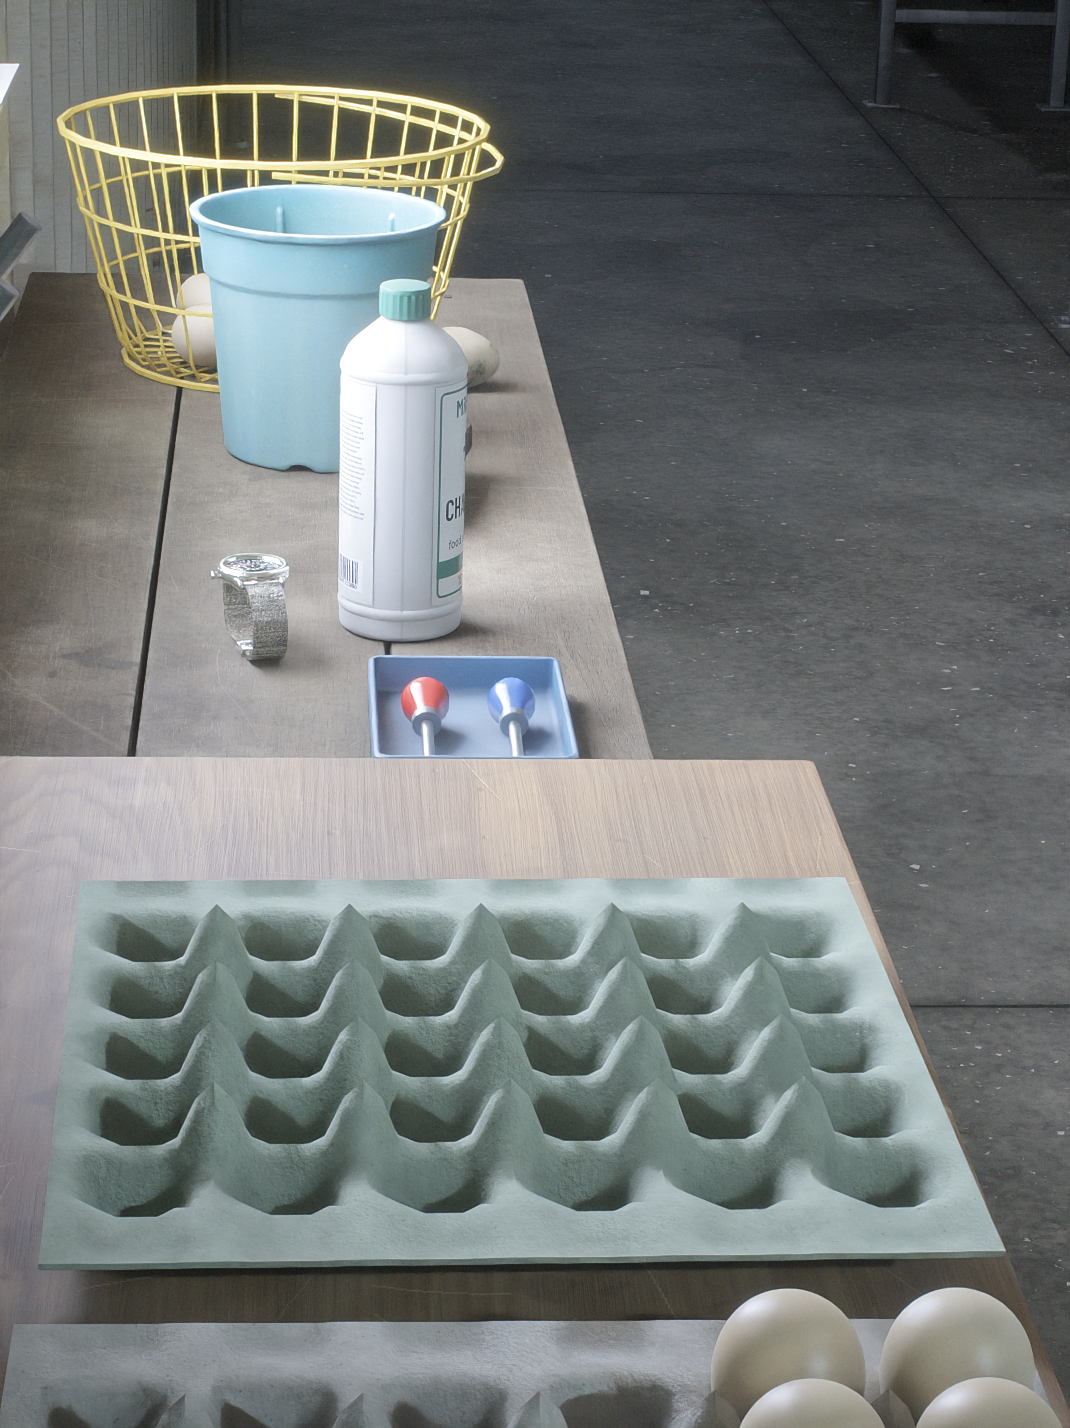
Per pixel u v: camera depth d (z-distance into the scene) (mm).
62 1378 967
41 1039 1229
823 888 1320
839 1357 939
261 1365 982
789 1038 1156
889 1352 953
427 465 1837
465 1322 1004
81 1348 990
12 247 976
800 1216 1070
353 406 1834
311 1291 1065
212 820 1432
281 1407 969
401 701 1731
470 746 1714
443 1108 1151
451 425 1838
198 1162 1093
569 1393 973
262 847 1405
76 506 2096
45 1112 1175
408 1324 1002
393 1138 1103
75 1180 1084
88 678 1801
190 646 1855
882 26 8099
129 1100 1142
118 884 1306
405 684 1787
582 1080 1159
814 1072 1166
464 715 1756
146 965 1236
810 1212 1073
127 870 1378
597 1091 1155
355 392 1831
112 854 1394
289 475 2174
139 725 1743
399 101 2515
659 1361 989
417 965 1244
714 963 1248
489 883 1318
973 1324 943
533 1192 1088
